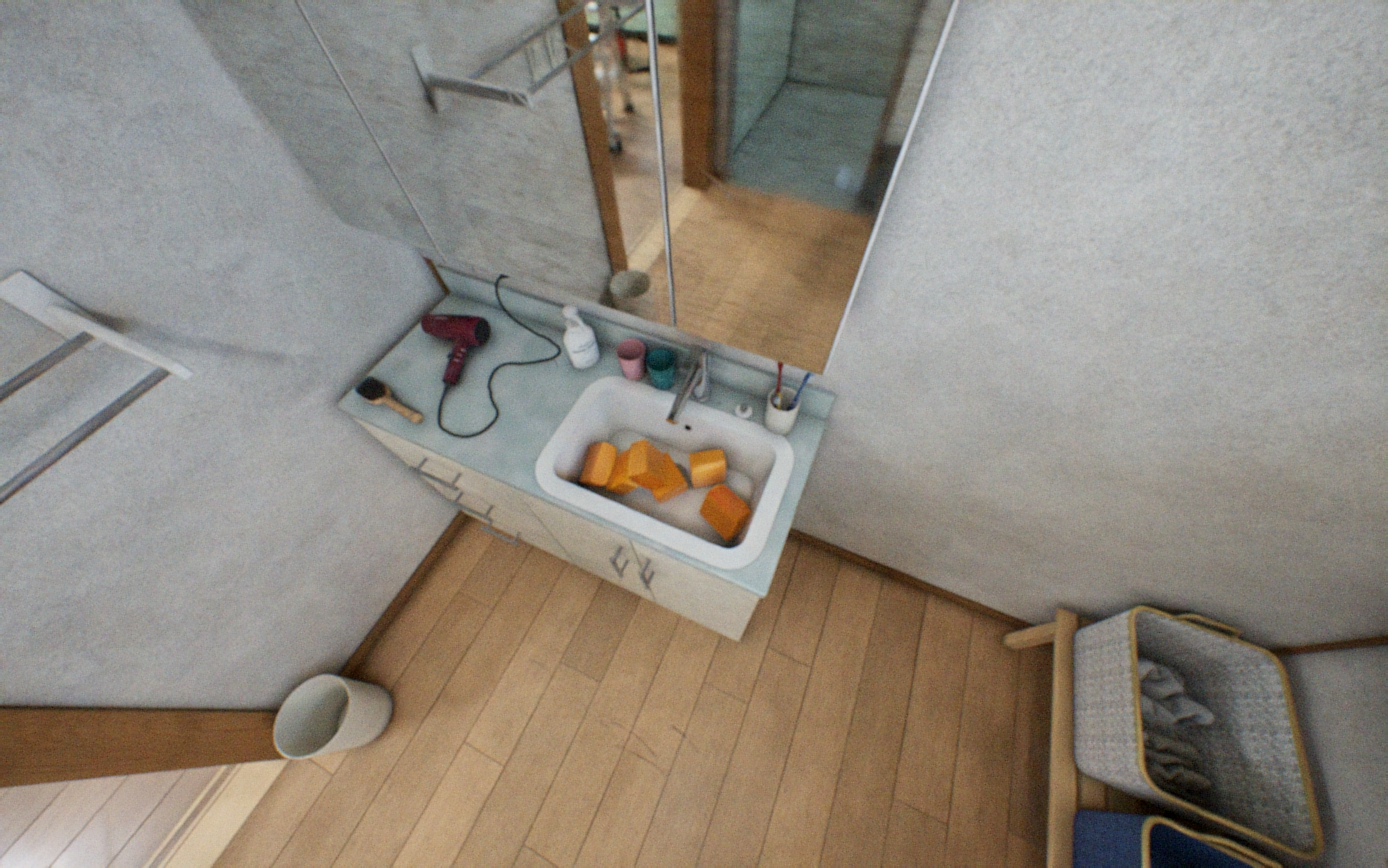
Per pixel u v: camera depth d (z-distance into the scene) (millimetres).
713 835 1367
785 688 1563
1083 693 1229
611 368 1241
